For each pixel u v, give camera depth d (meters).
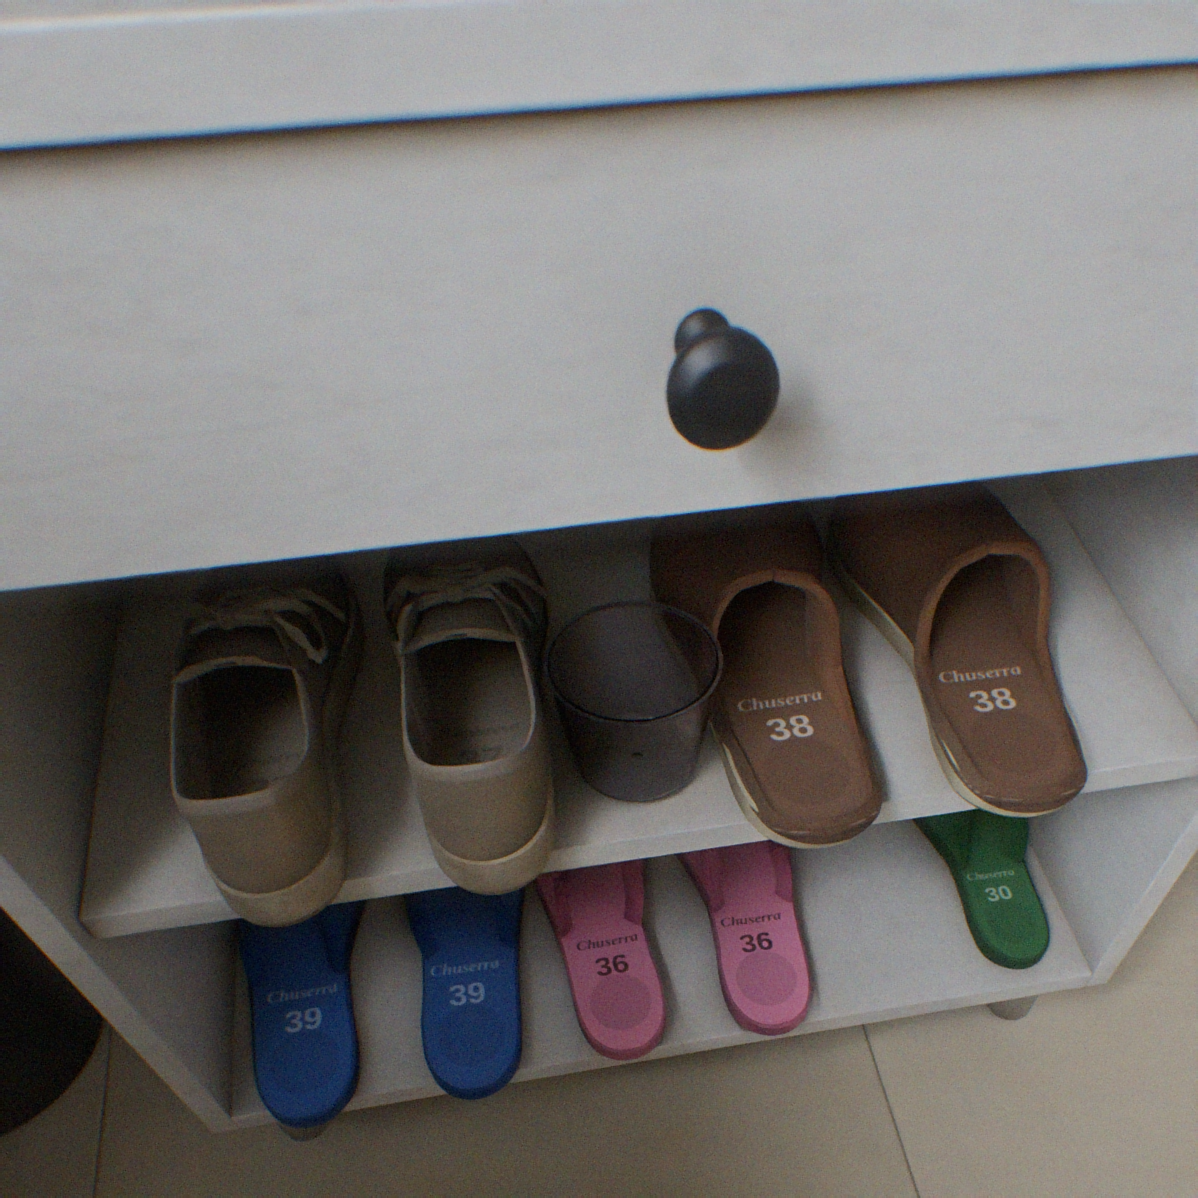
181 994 0.647
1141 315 0.331
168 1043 0.614
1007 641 0.609
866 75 0.256
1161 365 0.347
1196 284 0.326
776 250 0.295
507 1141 0.796
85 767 0.561
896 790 0.569
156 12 0.225
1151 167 0.295
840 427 0.344
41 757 0.513
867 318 0.316
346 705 0.599
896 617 0.613
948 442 0.356
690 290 0.300
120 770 0.575
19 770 0.489
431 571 0.563
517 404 0.318
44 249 0.263
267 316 0.285
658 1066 0.830
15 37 0.223
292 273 0.278
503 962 0.745
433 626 0.515
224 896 0.506
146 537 0.331
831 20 0.246
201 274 0.274
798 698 0.583
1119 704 0.604
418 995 0.750
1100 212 0.303
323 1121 0.689
